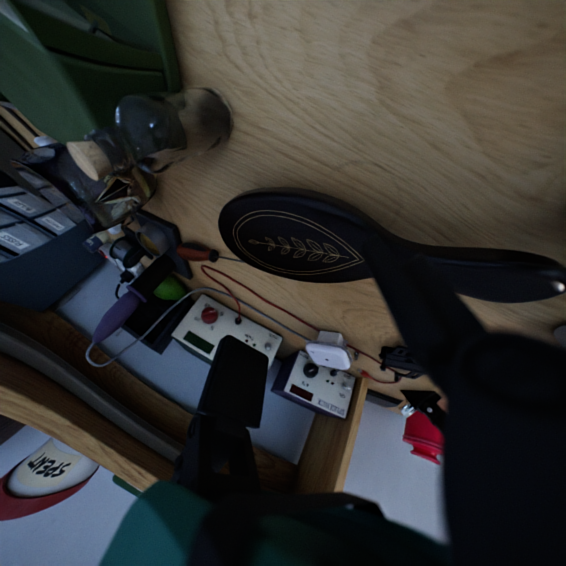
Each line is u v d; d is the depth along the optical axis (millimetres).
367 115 89
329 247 127
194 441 62
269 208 123
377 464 455
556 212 84
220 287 341
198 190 185
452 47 64
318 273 150
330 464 309
